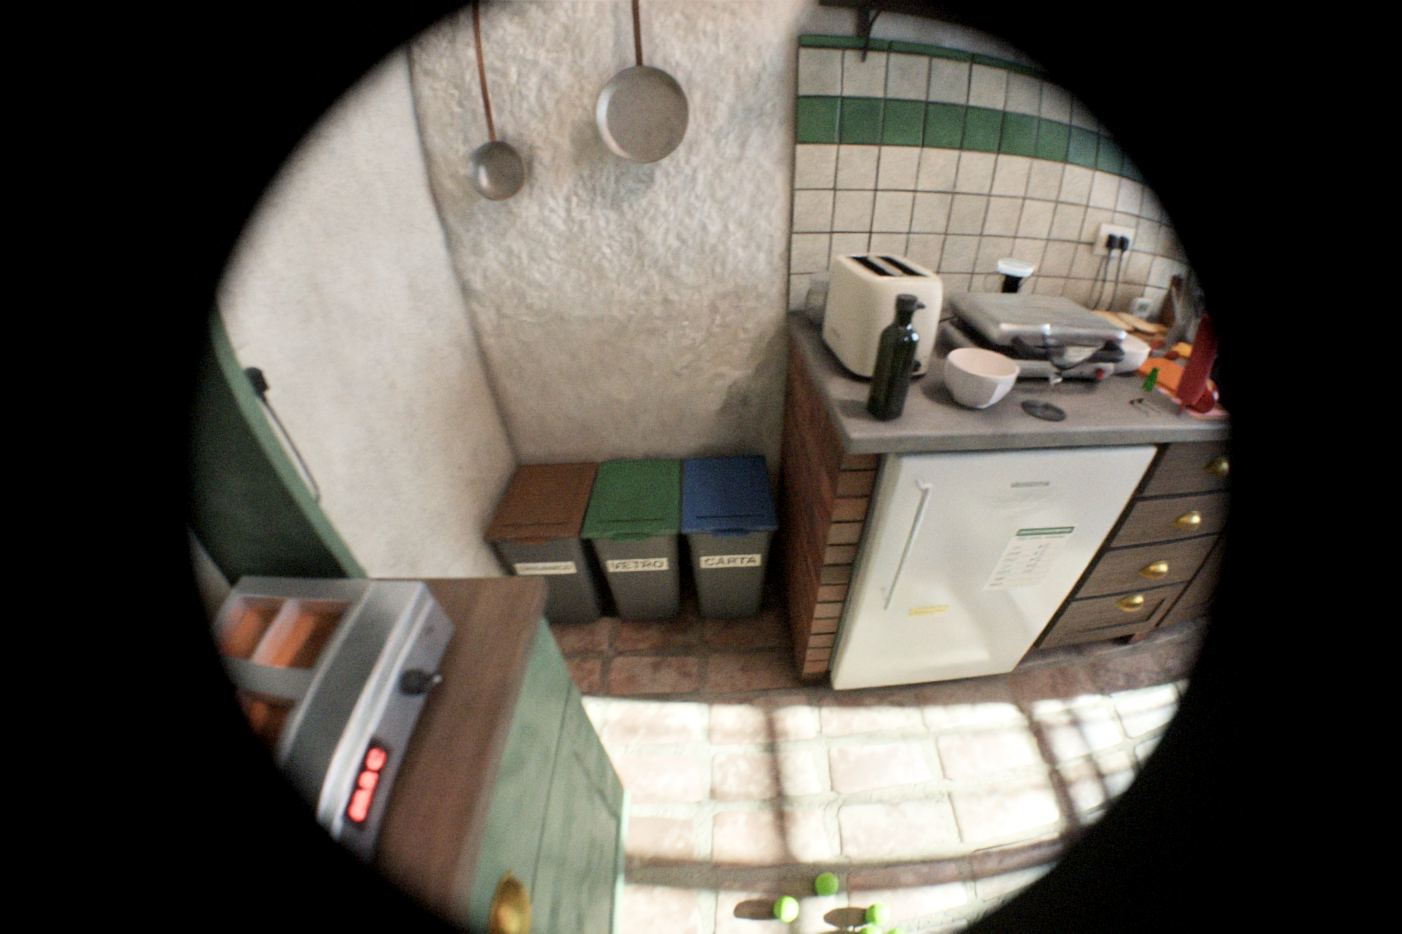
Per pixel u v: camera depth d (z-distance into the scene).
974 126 0.944
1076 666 1.280
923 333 0.812
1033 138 0.949
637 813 1.053
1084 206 1.042
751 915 0.868
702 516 1.236
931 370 0.913
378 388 0.845
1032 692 1.232
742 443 1.490
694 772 1.129
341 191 0.710
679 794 1.087
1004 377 0.723
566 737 0.608
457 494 1.134
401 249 0.908
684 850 0.983
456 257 1.116
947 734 1.167
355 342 0.778
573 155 0.991
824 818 1.028
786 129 0.971
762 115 0.953
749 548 1.277
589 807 0.683
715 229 1.103
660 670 1.366
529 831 0.454
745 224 1.097
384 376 0.863
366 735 0.320
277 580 0.418
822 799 1.064
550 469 1.431
